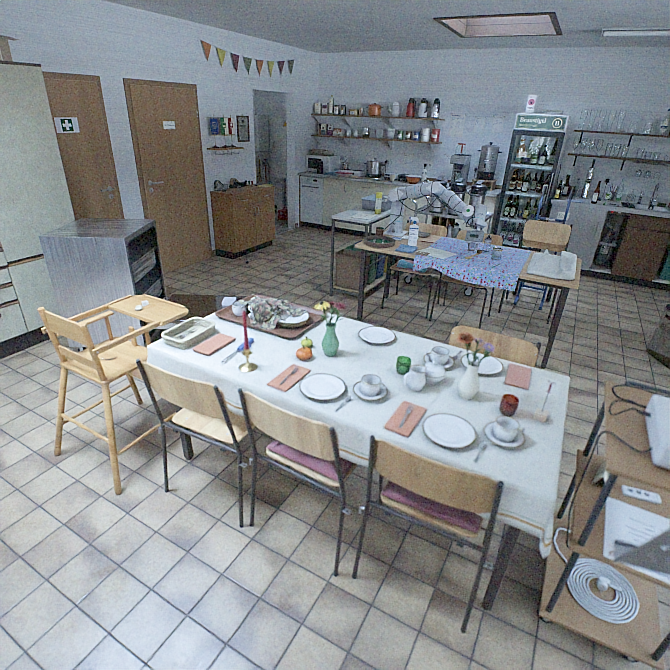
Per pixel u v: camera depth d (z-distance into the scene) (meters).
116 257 2.984
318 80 6.830
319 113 6.865
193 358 1.953
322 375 1.830
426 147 6.434
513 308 4.510
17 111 2.898
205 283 4.864
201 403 1.751
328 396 1.696
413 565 1.873
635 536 1.448
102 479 2.247
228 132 5.442
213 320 2.314
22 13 3.218
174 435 2.578
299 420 1.505
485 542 1.436
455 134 6.166
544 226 4.223
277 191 8.036
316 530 2.020
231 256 5.673
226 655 1.528
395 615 1.677
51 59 3.484
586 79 5.182
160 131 4.541
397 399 1.722
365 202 4.542
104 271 3.030
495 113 5.814
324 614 1.673
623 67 4.963
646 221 4.973
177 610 1.664
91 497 2.139
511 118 5.744
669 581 1.301
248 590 1.751
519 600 1.742
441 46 5.576
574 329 4.103
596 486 1.652
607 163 5.416
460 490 1.342
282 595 1.735
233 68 5.234
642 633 1.527
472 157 6.177
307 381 1.787
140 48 4.133
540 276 3.168
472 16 3.854
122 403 2.838
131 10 3.953
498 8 3.567
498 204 5.660
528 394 1.781
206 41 4.783
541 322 4.217
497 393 1.781
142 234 3.474
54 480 2.226
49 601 1.668
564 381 1.880
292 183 7.018
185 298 3.657
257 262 5.603
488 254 3.635
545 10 3.539
